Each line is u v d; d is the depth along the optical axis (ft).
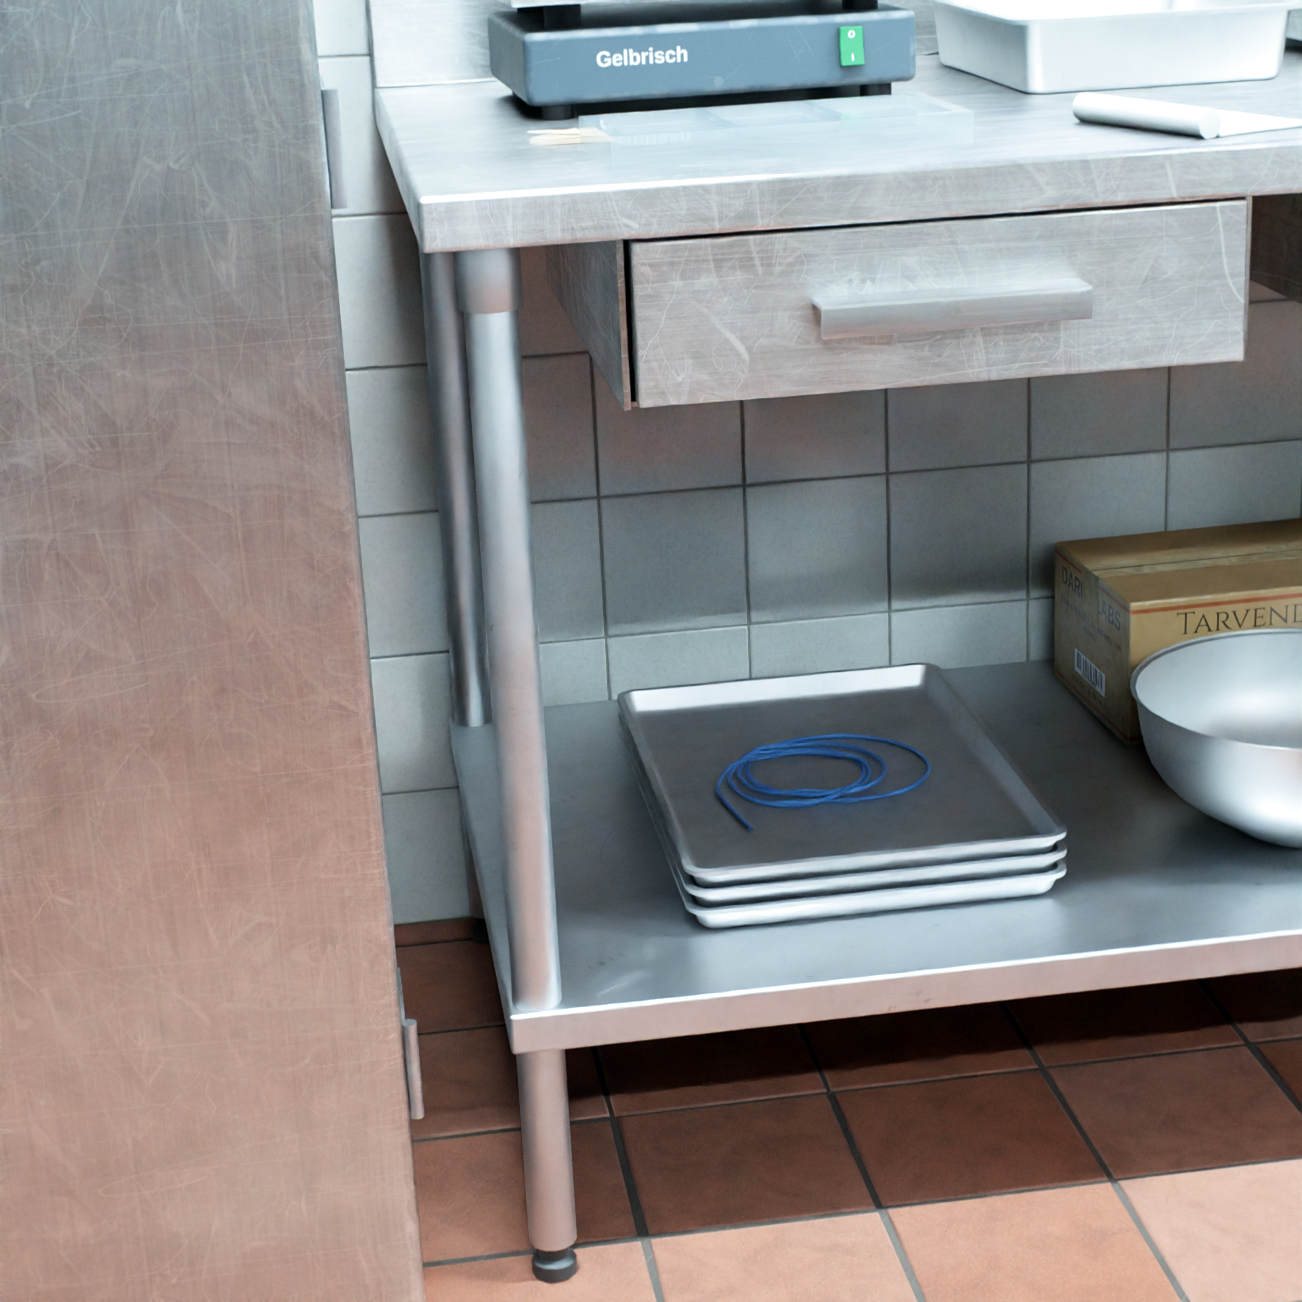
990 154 5.844
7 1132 5.827
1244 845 7.186
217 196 5.222
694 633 8.661
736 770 7.595
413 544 8.406
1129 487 8.732
